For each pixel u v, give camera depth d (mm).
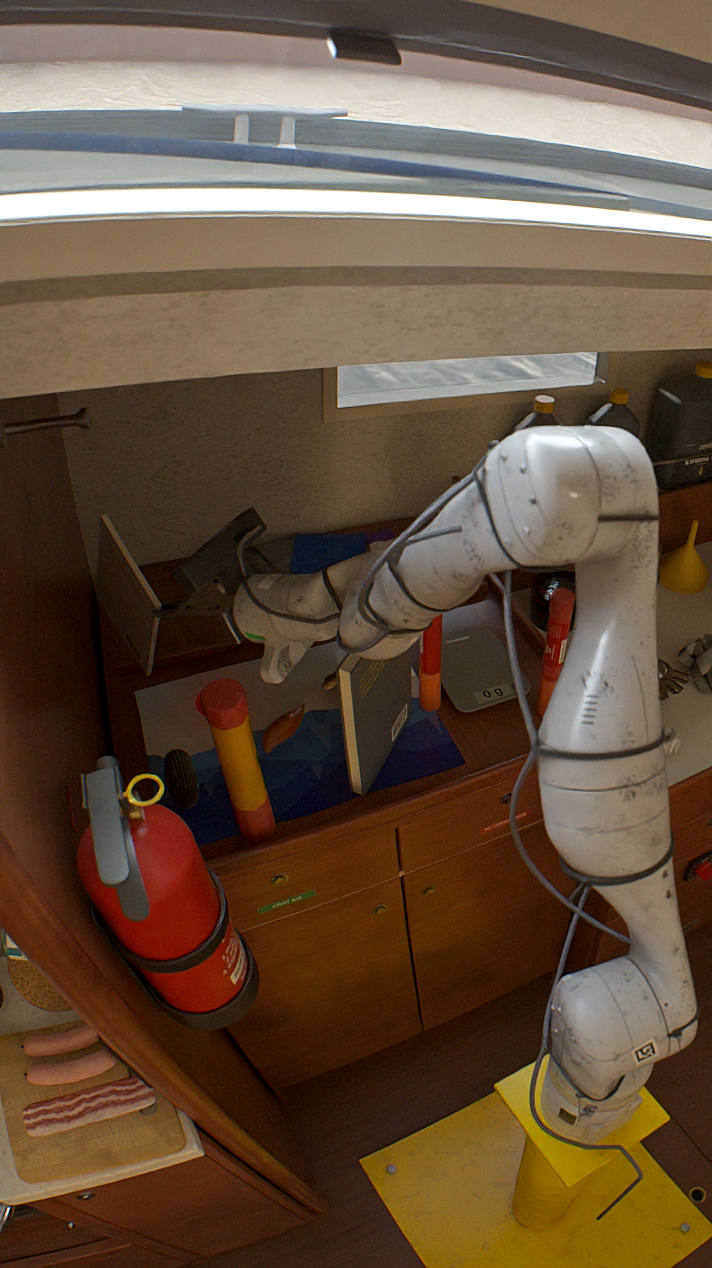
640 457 501
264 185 524
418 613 601
